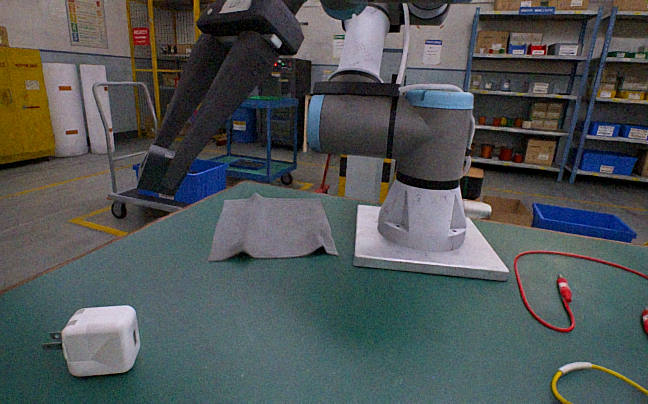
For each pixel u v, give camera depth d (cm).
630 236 200.4
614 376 28.2
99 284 37.9
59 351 28.4
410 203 46.3
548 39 393.7
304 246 48.5
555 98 405.9
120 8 476.8
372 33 52.2
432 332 33.0
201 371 27.4
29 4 372.7
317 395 25.7
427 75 451.6
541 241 53.9
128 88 508.8
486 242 49.1
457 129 43.2
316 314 34.9
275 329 32.5
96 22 447.3
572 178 380.4
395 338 32.0
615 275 44.5
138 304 35.0
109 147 220.2
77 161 380.3
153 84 541.4
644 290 41.1
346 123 46.0
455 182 46.0
